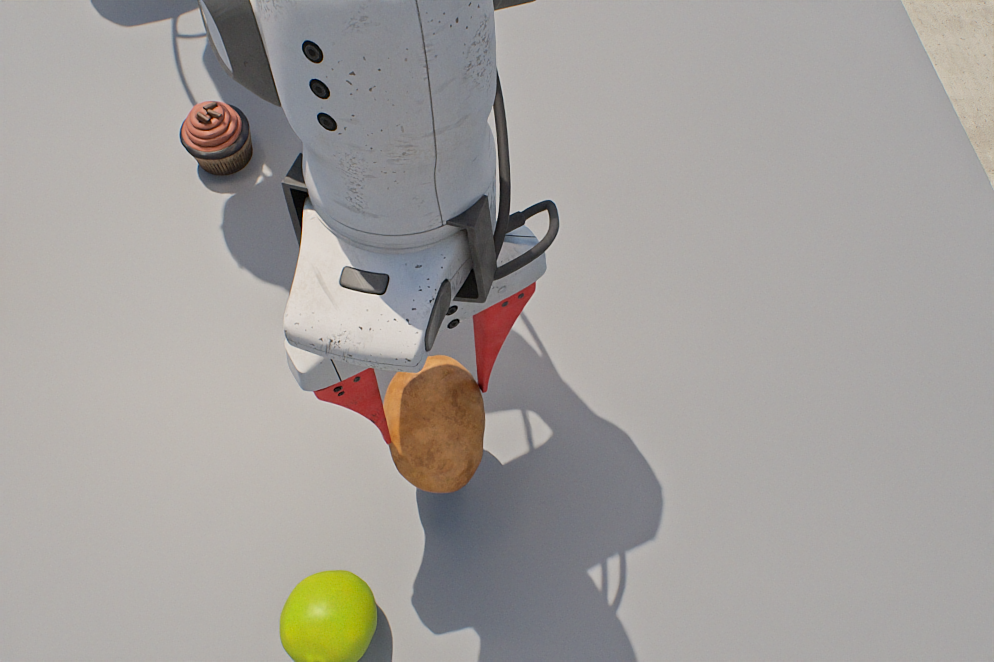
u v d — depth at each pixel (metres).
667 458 0.686
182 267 0.758
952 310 0.752
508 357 0.724
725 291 0.757
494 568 0.645
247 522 0.657
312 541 0.651
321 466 0.678
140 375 0.710
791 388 0.716
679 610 0.634
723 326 0.741
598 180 0.809
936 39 1.877
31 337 0.724
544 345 0.730
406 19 0.269
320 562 0.645
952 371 0.726
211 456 0.680
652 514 0.666
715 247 0.777
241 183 0.799
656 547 0.654
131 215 0.781
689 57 0.881
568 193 0.801
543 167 0.814
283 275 0.756
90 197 0.789
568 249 0.773
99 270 0.755
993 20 1.906
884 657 0.622
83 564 0.641
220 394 0.704
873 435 0.698
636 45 0.887
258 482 0.671
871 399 0.713
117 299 0.742
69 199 0.788
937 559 0.654
